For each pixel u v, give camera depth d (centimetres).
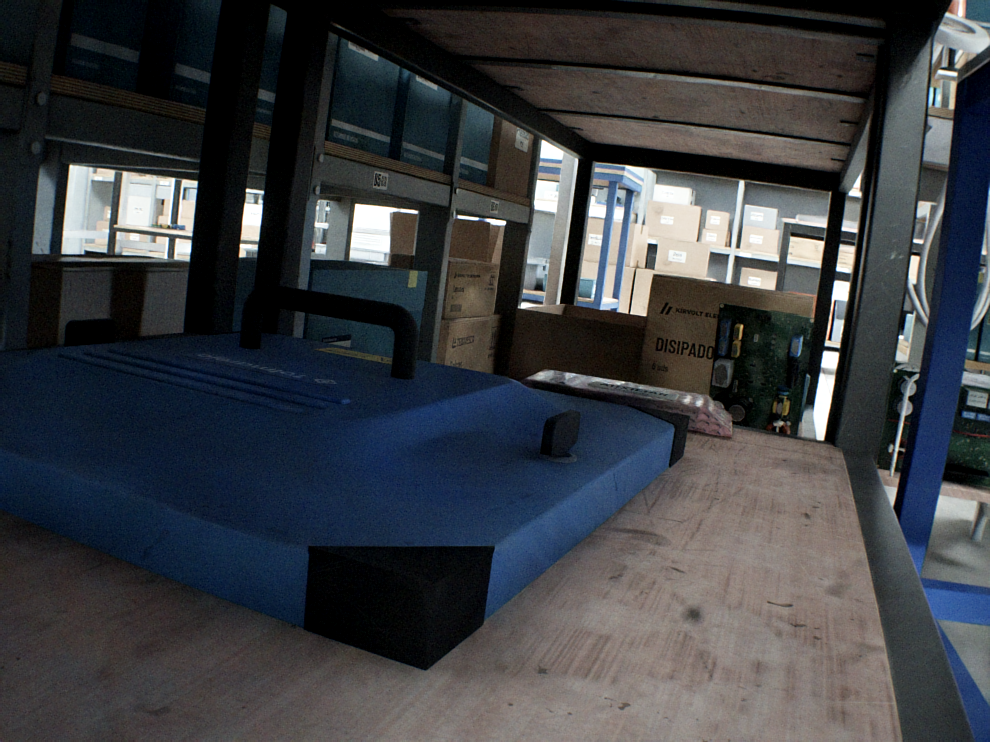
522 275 222.9
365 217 831.6
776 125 166.9
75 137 80.3
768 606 36.1
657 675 28.9
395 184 148.3
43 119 75.6
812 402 224.7
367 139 138.4
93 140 82.8
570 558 39.6
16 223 75.3
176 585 30.9
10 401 41.9
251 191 686.9
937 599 87.7
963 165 82.1
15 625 25.5
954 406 85.1
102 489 32.3
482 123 185.8
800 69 118.2
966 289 83.5
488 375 58.1
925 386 85.7
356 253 666.1
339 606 28.4
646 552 41.6
